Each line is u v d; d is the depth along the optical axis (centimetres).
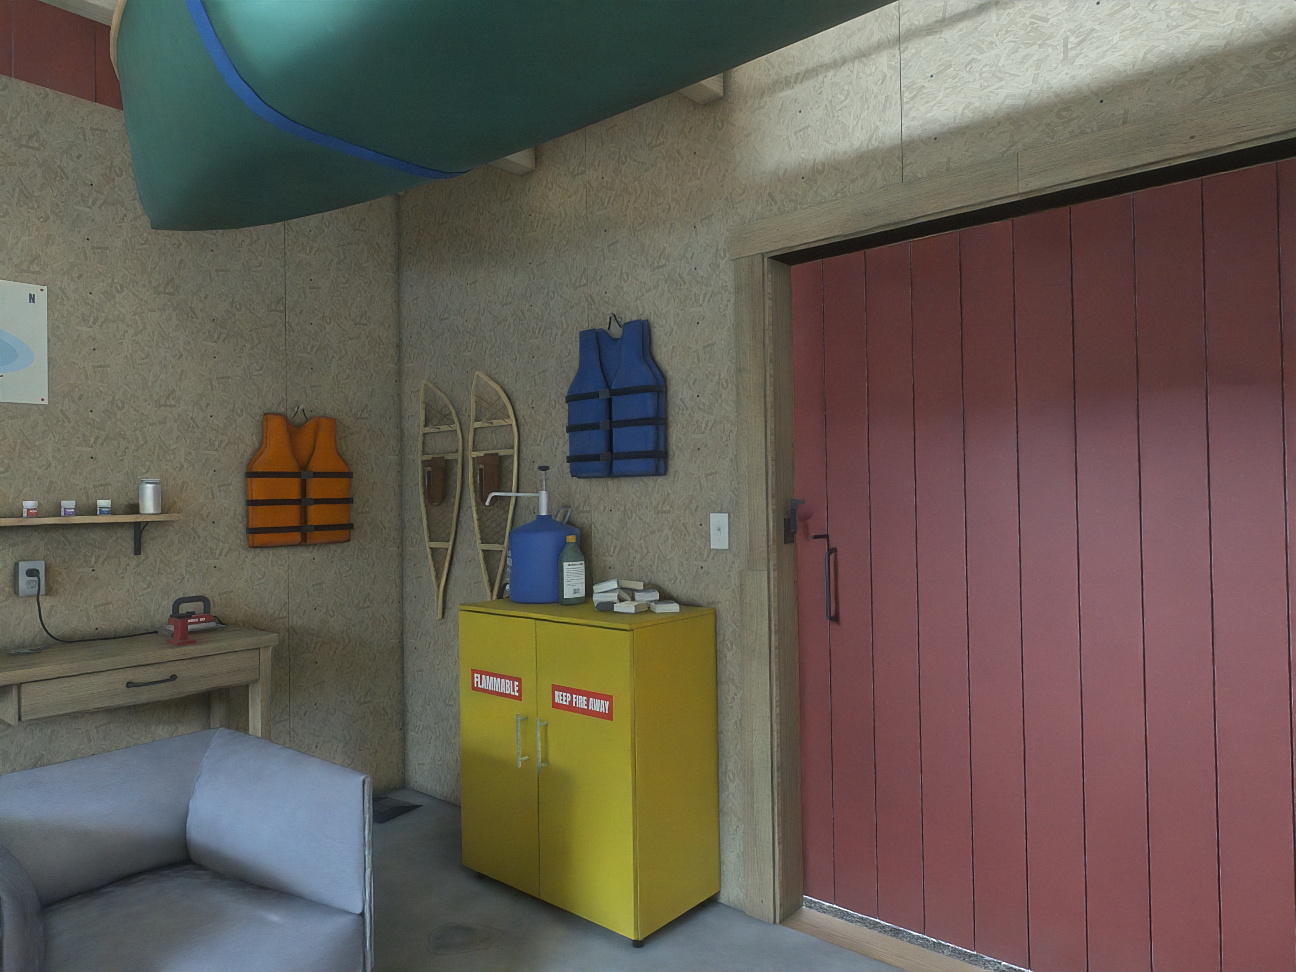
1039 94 210.6
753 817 263.3
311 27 139.3
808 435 272.0
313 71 148.3
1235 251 198.6
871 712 257.9
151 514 299.9
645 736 246.7
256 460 336.1
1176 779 206.3
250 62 152.9
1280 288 193.6
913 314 249.3
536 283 330.6
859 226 239.9
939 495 244.3
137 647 276.0
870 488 258.2
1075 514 220.9
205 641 285.7
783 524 265.7
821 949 244.2
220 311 330.2
